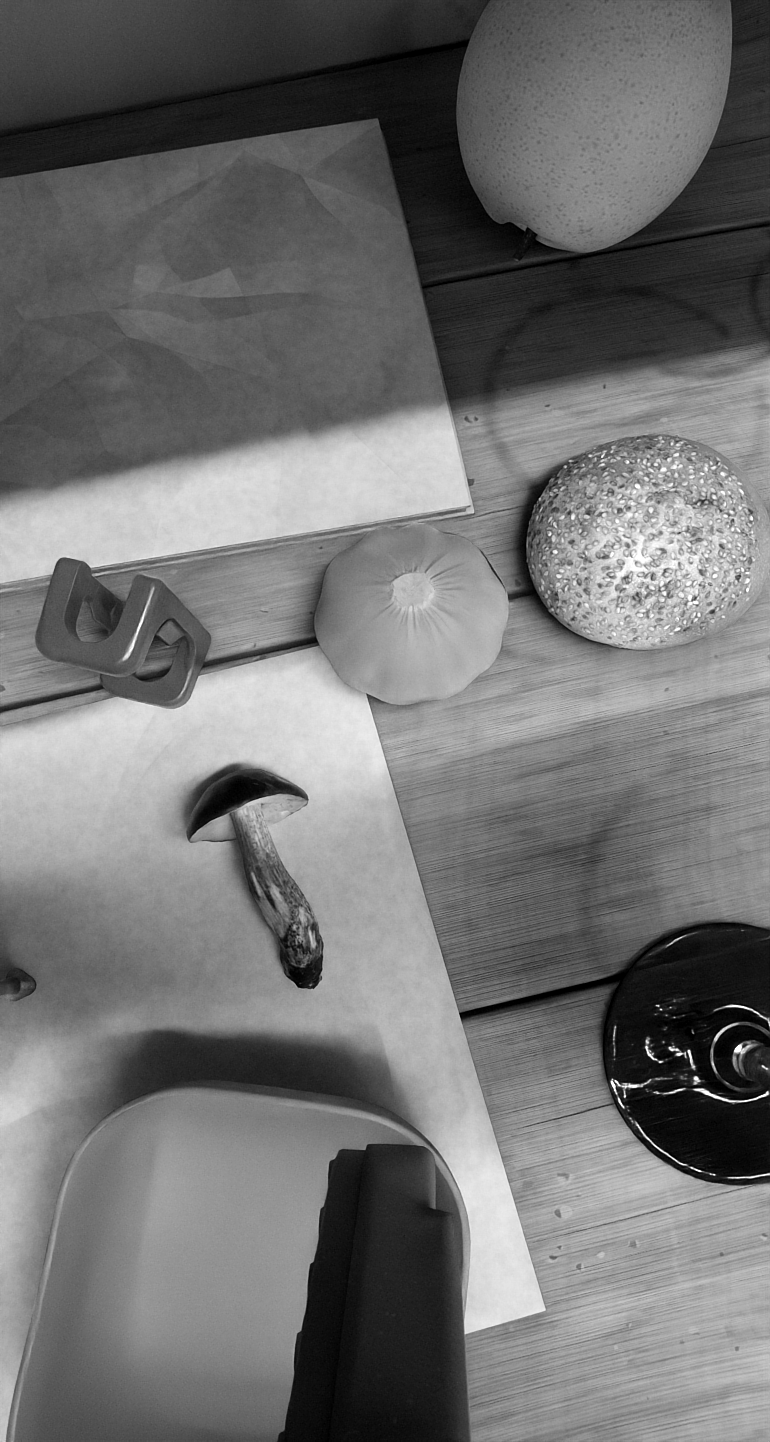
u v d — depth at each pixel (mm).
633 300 315
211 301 309
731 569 258
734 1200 247
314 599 291
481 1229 246
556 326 313
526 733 279
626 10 238
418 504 290
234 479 293
